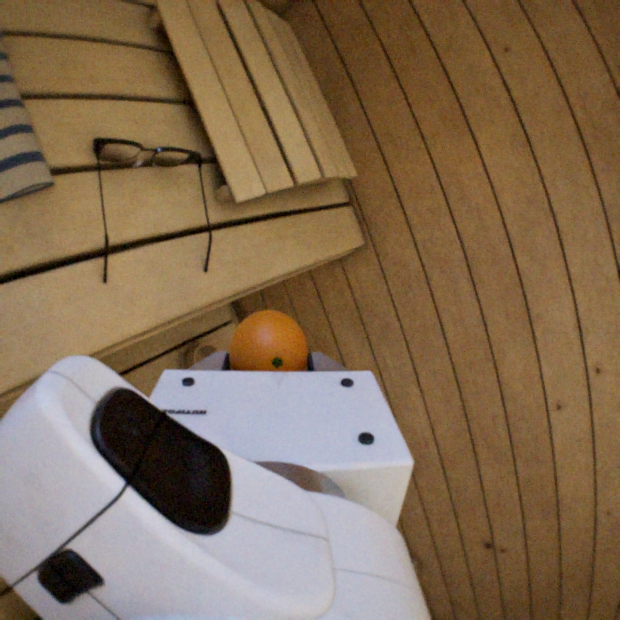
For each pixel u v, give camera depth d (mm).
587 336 592
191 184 456
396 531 92
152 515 53
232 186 458
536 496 739
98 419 57
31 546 56
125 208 378
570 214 551
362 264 822
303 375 173
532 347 662
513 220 613
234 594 52
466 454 817
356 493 123
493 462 782
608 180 494
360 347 895
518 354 682
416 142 666
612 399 589
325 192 707
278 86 497
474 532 869
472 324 721
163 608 54
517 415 718
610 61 420
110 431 58
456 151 630
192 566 52
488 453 783
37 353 282
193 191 457
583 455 650
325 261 713
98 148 323
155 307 387
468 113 592
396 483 123
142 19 427
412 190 704
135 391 72
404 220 734
